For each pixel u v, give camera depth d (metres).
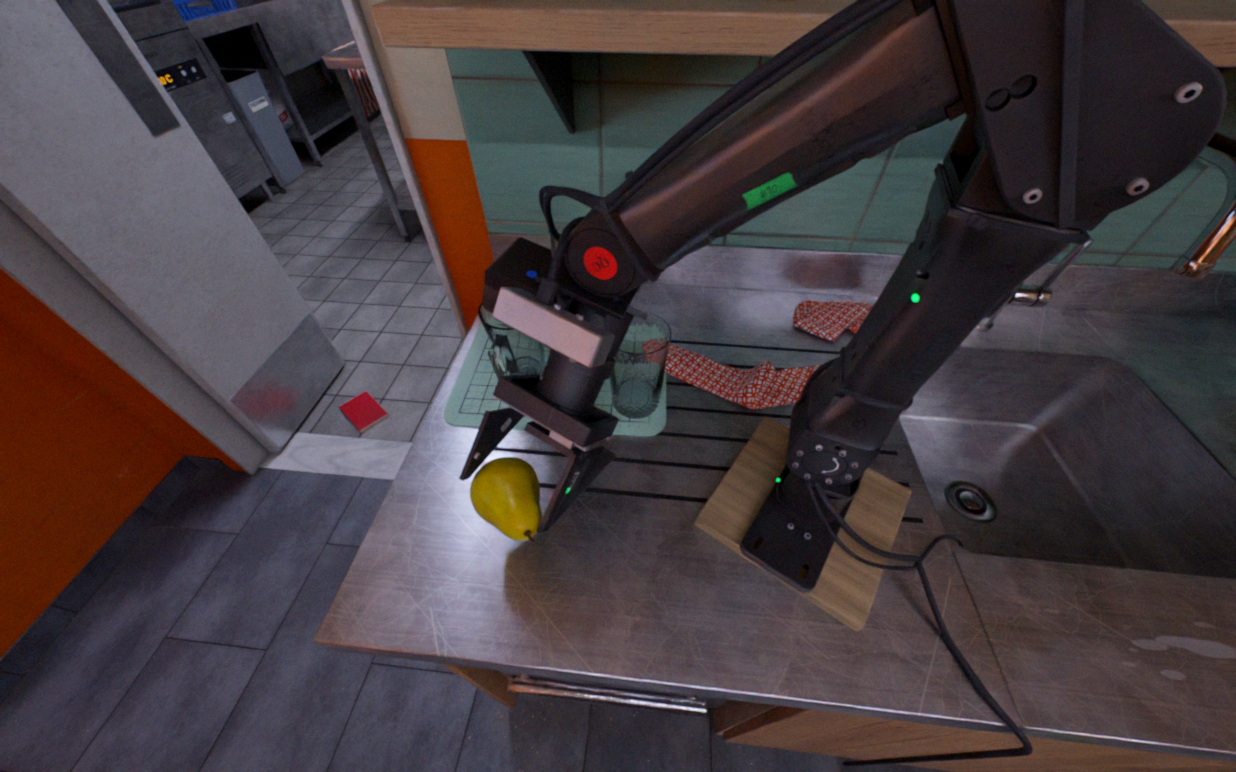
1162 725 0.367
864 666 0.395
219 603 1.274
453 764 1.037
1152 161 0.172
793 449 0.385
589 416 0.407
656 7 0.355
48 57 0.934
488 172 0.674
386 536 0.475
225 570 1.337
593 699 0.611
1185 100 0.156
